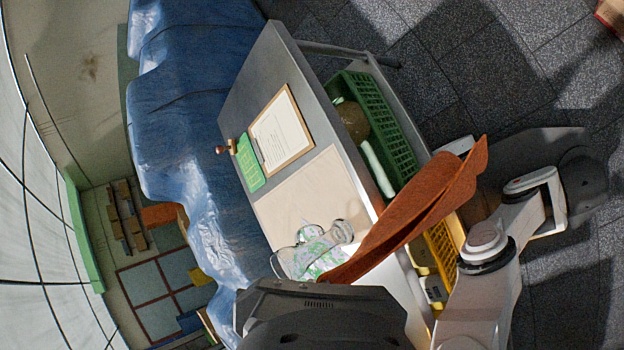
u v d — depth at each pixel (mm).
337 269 225
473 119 846
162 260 4466
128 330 3306
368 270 247
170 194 1190
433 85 939
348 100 946
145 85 951
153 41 1041
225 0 1406
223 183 939
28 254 1000
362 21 1087
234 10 1393
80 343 1236
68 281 1805
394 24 971
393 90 806
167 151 906
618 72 268
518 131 627
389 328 75
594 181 313
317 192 562
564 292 566
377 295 139
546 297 645
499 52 669
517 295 311
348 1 1099
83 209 3724
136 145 877
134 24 1175
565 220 413
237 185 967
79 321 1535
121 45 1833
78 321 1506
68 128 2231
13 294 538
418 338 430
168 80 984
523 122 679
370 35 1085
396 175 696
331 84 806
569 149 453
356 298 138
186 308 4302
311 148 534
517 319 766
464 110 866
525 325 724
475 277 353
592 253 462
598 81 363
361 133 876
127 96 929
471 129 864
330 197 534
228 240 863
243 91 697
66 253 2143
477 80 783
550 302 623
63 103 1839
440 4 772
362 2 1044
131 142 1084
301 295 138
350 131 878
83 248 2858
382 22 1011
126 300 3600
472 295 309
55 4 829
